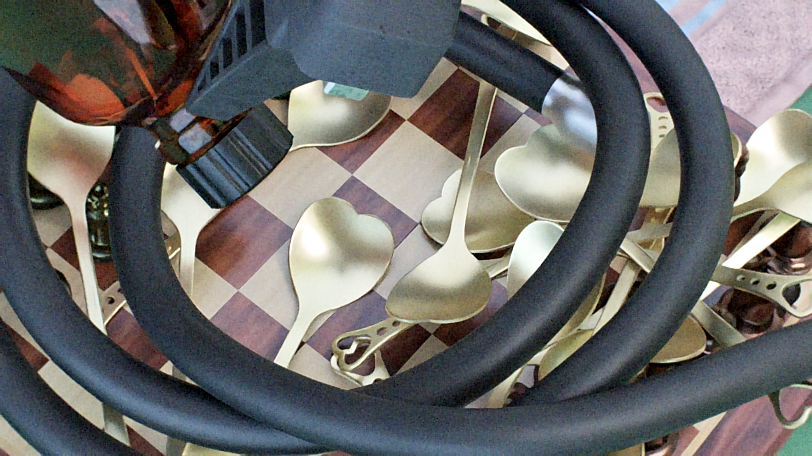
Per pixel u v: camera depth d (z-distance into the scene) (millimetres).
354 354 613
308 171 647
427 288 605
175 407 527
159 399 528
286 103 660
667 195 604
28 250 551
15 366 547
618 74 583
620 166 551
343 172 647
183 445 582
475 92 667
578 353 520
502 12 656
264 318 617
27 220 557
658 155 617
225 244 630
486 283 598
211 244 630
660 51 586
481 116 648
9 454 588
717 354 519
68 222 631
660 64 585
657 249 597
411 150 653
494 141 657
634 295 532
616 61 588
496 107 665
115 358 535
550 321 525
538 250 568
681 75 579
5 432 591
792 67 718
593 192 546
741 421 608
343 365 600
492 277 603
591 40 597
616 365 517
